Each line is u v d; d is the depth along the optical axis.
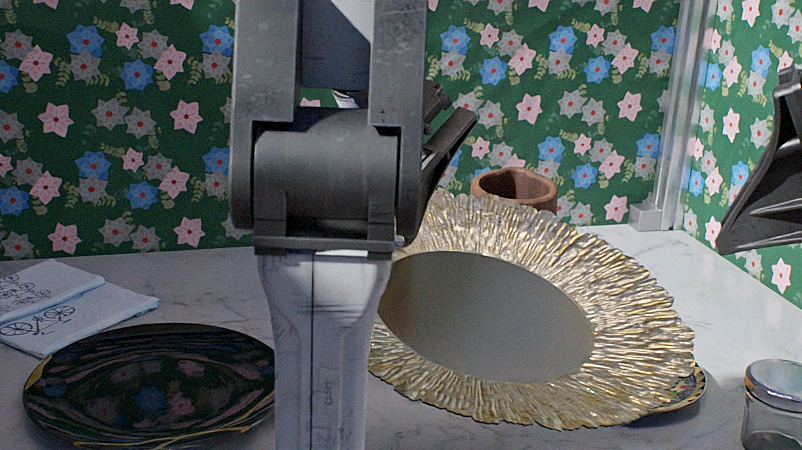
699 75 1.533
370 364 0.672
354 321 0.492
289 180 0.466
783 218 0.655
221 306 1.272
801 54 1.325
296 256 0.481
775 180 0.649
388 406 1.063
